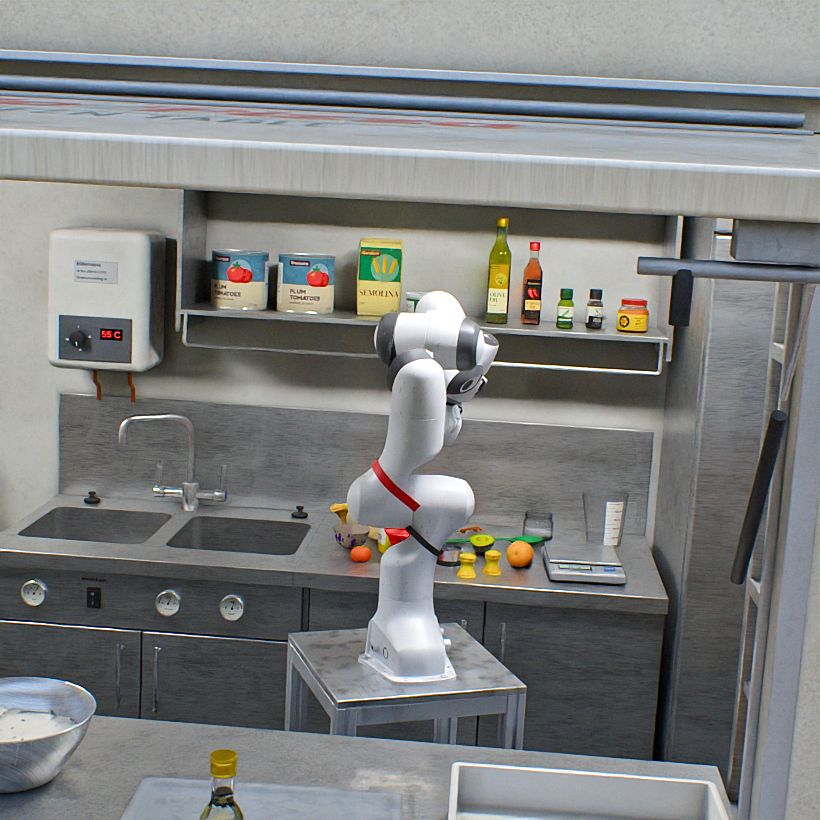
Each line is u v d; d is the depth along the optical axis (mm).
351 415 3756
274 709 3308
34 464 3867
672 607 3270
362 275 3536
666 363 3676
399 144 881
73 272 3539
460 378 2997
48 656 3333
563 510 3752
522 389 3719
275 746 2224
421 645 2618
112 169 851
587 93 1450
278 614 3267
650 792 2016
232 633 3284
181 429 3802
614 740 3251
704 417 3034
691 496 3087
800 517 1503
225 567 3237
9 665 3345
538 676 3240
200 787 2037
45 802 1985
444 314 2688
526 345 3699
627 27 1436
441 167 834
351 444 3770
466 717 3272
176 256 3736
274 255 3713
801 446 1490
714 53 1433
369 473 2646
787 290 2041
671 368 3590
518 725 2628
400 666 2604
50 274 3550
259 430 3784
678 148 994
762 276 858
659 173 823
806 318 1331
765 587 1571
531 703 3253
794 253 846
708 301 3019
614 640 3211
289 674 2843
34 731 2083
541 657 3232
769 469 1468
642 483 3722
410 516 2633
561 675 3235
